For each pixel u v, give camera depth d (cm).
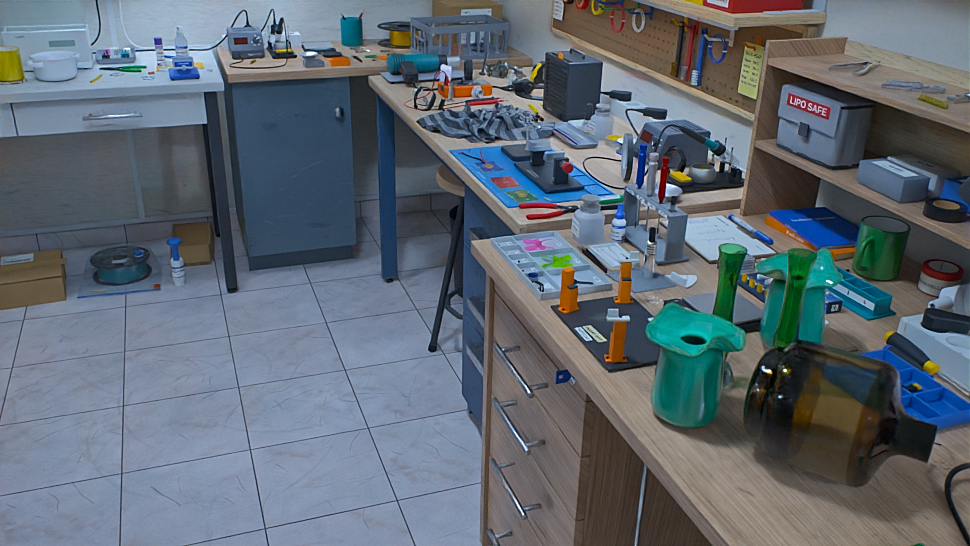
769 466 104.7
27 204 325.2
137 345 271.4
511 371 149.8
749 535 93.9
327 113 300.7
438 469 219.8
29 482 212.0
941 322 126.2
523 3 322.3
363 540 196.5
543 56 311.2
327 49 312.4
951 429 112.5
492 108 238.5
